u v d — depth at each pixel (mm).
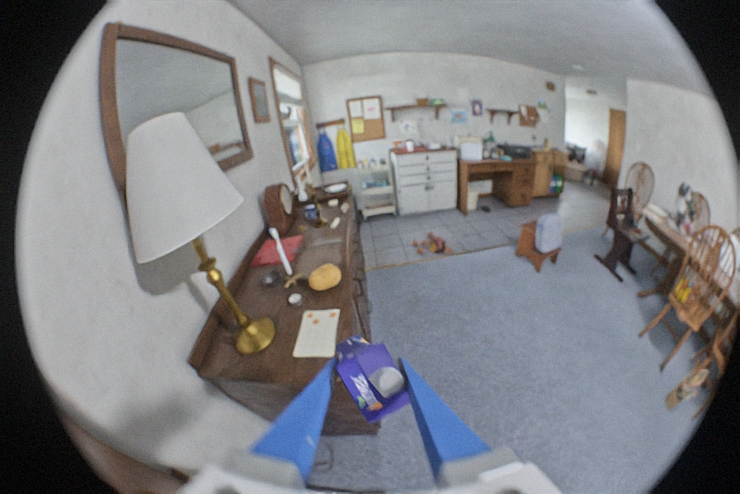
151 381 264
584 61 1297
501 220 2665
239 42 729
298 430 61
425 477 659
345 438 889
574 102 3905
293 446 51
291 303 640
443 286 1830
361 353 125
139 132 186
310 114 2509
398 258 2258
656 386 442
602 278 1461
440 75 2373
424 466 713
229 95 737
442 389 1087
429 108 2622
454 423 67
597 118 3338
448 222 2778
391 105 2568
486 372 1117
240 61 792
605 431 481
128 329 251
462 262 2063
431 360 1270
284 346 513
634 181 1611
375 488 631
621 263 1527
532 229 1754
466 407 960
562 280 1596
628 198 1353
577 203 2885
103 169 201
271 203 1028
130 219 220
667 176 1003
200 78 504
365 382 119
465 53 2188
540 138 2898
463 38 1640
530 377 999
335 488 629
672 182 940
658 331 739
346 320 577
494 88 2471
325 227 1085
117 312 231
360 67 2251
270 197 1024
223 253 731
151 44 205
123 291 262
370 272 2121
